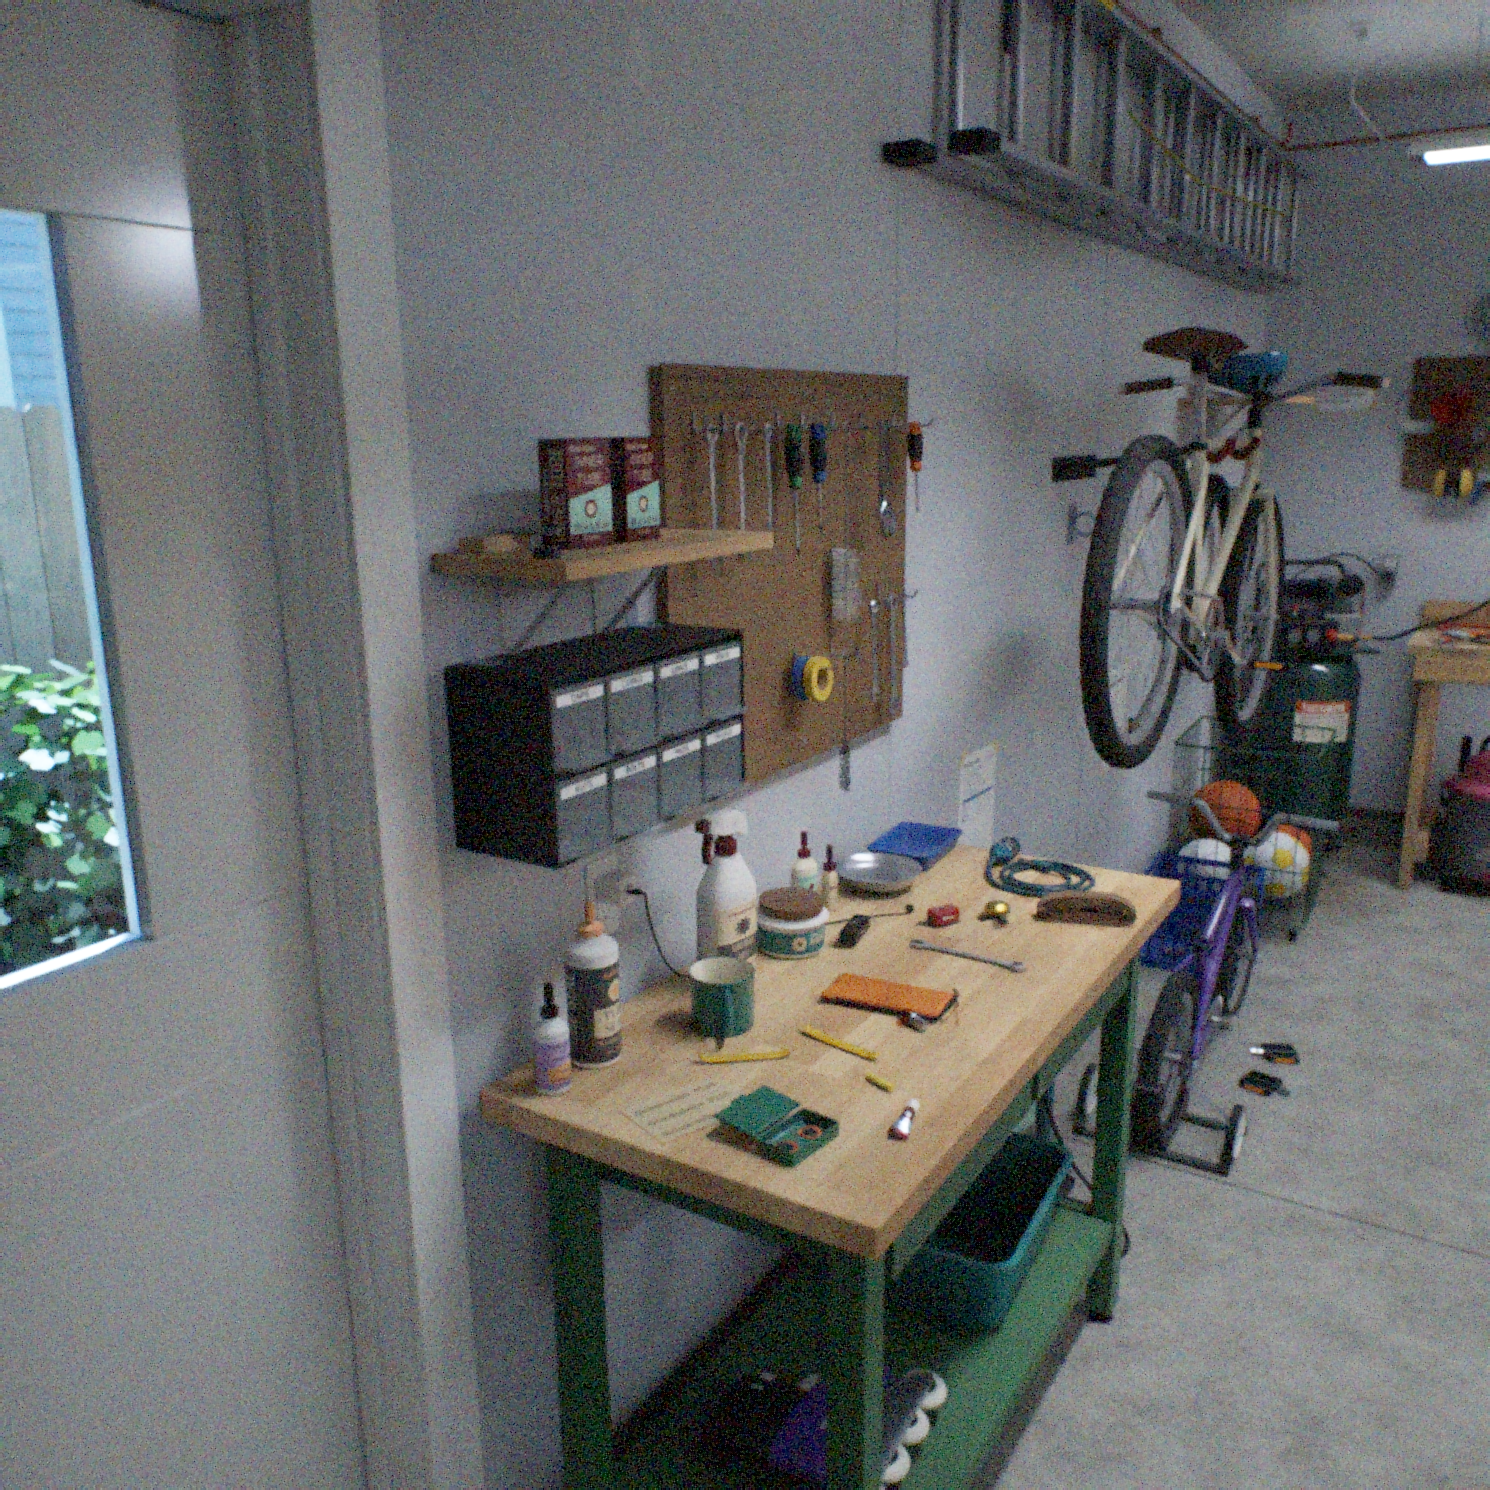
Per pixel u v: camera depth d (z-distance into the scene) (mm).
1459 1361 2340
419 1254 1561
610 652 1580
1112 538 2333
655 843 1905
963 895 2248
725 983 1716
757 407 1954
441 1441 1636
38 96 1136
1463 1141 3048
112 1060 1307
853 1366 1461
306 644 1405
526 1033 1705
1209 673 2991
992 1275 2050
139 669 1282
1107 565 2327
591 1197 1675
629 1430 2011
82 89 1168
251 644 1388
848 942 2023
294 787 1458
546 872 1701
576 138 1584
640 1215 1989
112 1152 1315
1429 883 4730
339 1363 1622
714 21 1792
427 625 1469
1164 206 3672
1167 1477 2092
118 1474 1365
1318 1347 2380
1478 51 3677
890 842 2486
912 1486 1805
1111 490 2369
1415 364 4716
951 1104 1561
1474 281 4588
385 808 1431
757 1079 1627
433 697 1490
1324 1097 3253
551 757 1438
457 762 1519
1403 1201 2819
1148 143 3167
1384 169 4662
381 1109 1523
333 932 1485
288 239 1305
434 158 1397
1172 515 2744
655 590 1832
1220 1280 2568
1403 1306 2487
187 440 1296
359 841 1442
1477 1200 2819
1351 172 4719
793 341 2066
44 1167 1254
